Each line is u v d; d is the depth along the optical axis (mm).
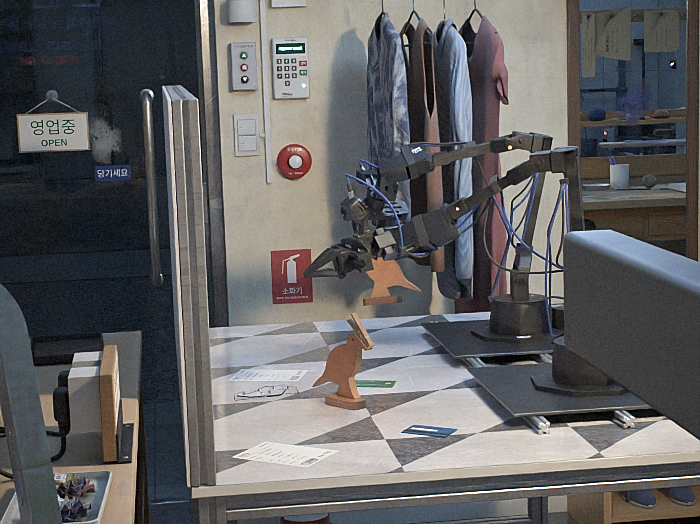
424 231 2680
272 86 4063
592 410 2478
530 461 2265
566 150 2573
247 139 4061
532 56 4157
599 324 323
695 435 268
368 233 2673
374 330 3386
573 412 2474
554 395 2583
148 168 4059
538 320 3096
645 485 2302
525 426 2477
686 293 268
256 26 4033
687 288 269
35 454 1055
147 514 2769
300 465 2282
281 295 4150
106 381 1815
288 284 4148
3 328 1057
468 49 3922
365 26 4076
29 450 1054
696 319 264
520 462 2261
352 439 2428
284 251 4133
